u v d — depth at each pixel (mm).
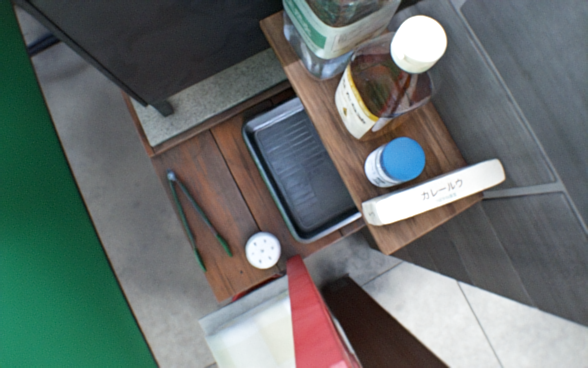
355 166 550
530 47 344
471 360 1594
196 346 1584
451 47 464
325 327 300
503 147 456
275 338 812
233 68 918
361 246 1684
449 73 495
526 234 488
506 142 446
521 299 577
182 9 544
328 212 885
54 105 1772
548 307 509
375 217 473
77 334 649
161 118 891
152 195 1705
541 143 388
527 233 485
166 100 860
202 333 1595
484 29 393
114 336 761
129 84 663
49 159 869
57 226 767
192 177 896
